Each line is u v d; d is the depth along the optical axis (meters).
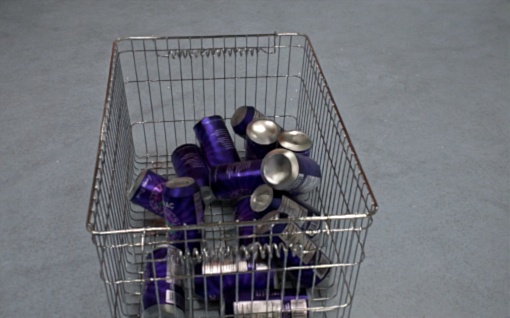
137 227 0.959
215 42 1.481
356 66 1.402
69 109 1.225
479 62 1.426
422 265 0.911
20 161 1.086
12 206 0.992
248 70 1.375
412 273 0.898
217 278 0.807
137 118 1.206
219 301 0.846
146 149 1.107
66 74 1.335
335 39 1.510
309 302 0.774
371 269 0.901
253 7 1.652
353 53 1.453
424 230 0.972
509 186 1.066
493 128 1.209
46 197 1.011
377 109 1.256
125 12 1.600
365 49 1.470
